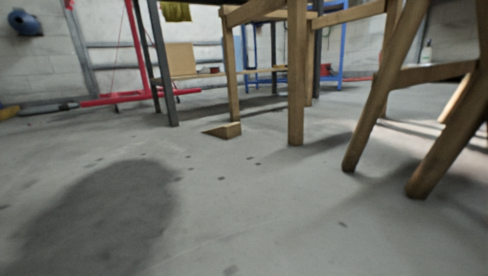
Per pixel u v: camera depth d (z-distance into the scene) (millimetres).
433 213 410
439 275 296
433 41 2362
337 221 409
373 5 982
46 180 677
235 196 515
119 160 793
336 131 923
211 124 1208
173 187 577
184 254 363
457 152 381
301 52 692
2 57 2154
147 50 1536
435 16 2302
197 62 3185
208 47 3239
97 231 434
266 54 3758
